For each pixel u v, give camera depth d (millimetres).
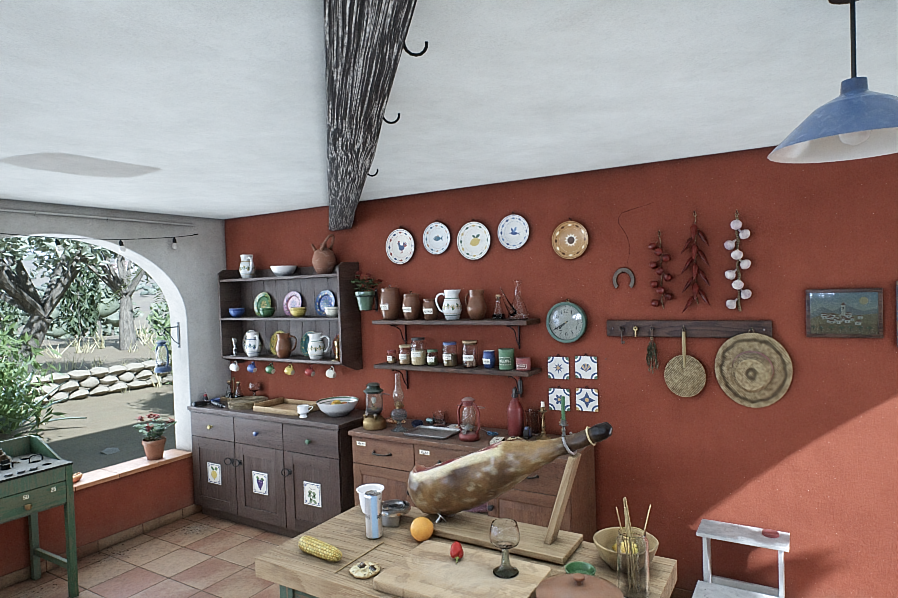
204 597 3424
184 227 4712
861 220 2719
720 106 2190
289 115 2121
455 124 2313
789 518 2918
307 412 4106
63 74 1661
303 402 4534
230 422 4433
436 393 3976
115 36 1430
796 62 1762
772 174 2898
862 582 2771
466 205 3800
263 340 4819
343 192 2687
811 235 2823
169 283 4649
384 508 2311
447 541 1993
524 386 3636
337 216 3587
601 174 3337
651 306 3223
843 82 1284
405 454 3597
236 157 2749
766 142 2810
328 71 1217
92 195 3636
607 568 1768
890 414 2691
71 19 1336
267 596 3411
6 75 1654
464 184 3694
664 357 3198
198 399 4795
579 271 3426
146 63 1603
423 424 3912
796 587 2913
